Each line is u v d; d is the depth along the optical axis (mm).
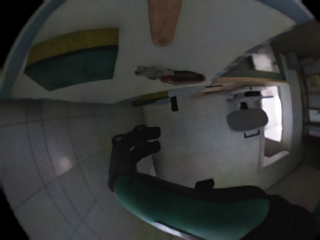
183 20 62
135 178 78
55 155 175
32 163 95
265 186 1507
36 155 112
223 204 55
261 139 1342
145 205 64
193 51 121
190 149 1342
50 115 172
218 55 134
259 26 54
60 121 210
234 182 1445
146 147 168
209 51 122
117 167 99
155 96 331
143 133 157
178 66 168
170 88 332
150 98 331
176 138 1320
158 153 1341
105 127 471
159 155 1344
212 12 51
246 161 1402
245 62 1198
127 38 73
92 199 265
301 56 894
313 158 1138
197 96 1259
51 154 162
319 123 929
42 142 138
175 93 445
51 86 58
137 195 68
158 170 1380
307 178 997
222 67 187
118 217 361
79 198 211
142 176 82
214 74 233
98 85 163
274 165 1426
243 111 1068
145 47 97
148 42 89
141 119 1171
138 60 121
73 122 267
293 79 1219
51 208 100
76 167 246
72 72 59
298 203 721
